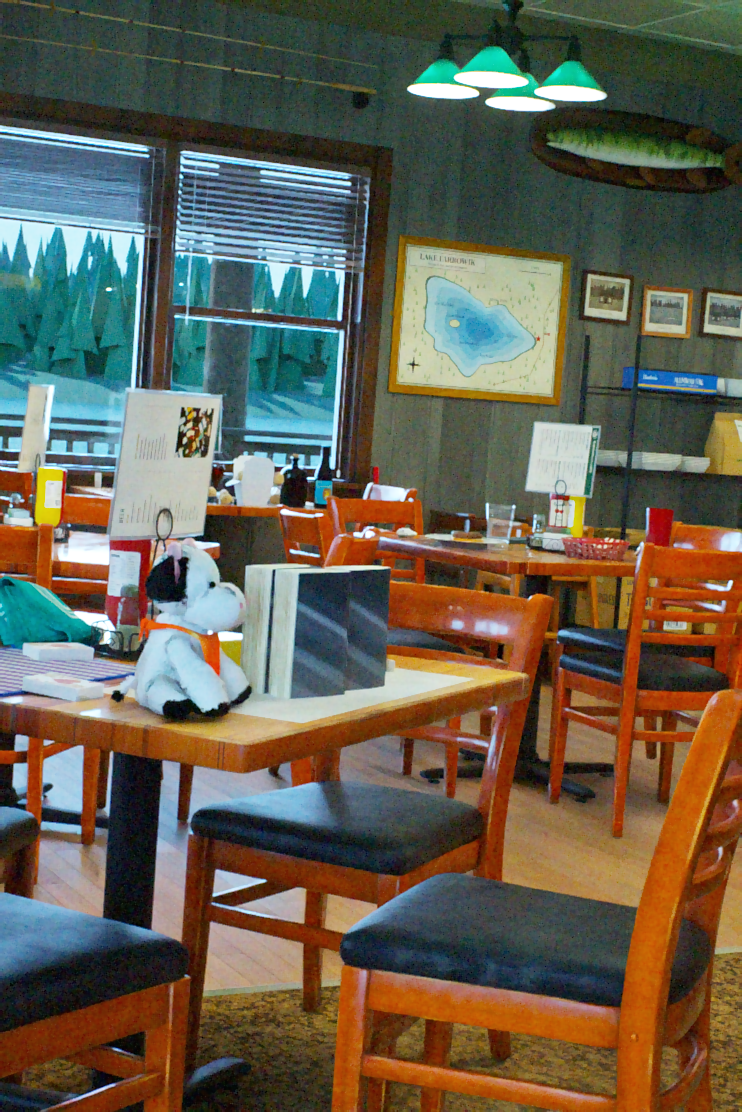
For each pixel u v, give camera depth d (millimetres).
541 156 8939
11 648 2863
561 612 9271
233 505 7385
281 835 3087
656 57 9186
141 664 2424
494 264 8890
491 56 6598
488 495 9014
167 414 2879
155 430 2857
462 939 2481
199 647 2416
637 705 5395
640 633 5332
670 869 2340
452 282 8798
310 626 2598
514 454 9058
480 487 8989
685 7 8457
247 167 8252
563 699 5728
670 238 9340
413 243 8675
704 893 2445
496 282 8905
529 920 2581
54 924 2395
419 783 5946
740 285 9565
